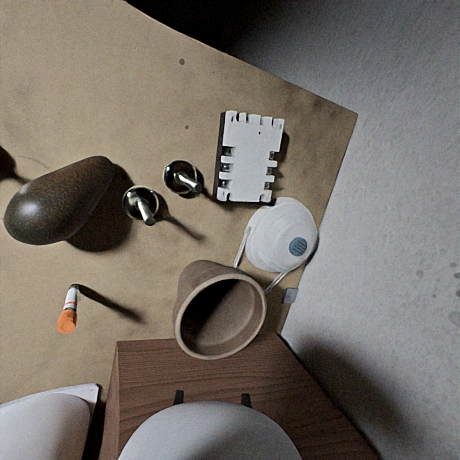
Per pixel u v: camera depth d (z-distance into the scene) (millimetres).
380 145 360
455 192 283
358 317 359
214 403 105
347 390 360
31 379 341
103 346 363
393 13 385
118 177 300
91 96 265
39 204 220
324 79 473
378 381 327
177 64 284
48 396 347
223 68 302
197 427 91
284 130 356
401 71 353
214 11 943
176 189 311
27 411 332
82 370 363
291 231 362
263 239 366
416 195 311
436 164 300
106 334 358
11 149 256
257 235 371
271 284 435
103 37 254
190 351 293
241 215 375
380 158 358
